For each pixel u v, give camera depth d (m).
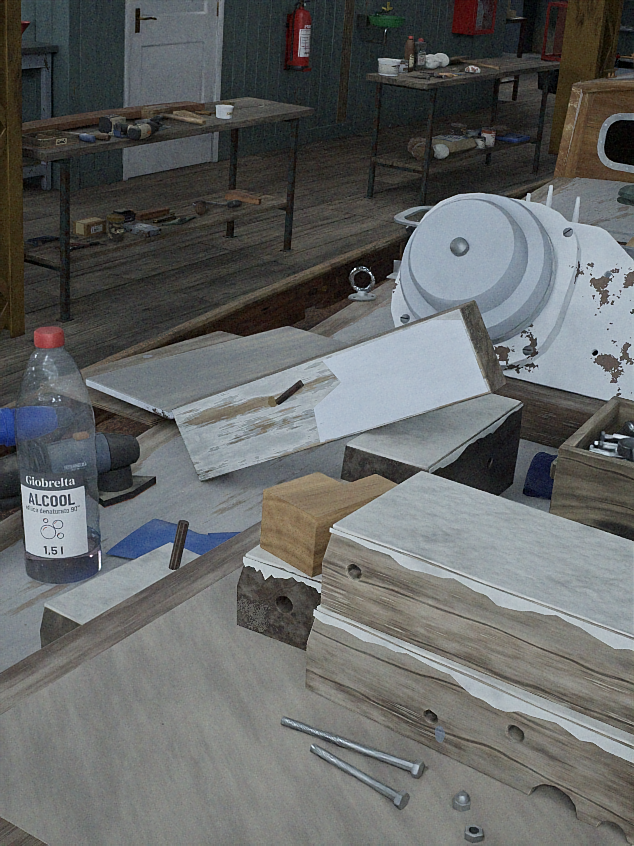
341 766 1.013
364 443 1.631
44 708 1.065
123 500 1.759
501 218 1.992
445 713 1.031
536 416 1.996
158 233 6.129
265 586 1.175
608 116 4.059
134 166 8.469
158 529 1.662
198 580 1.282
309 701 1.102
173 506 1.745
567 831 0.968
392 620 1.047
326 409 1.674
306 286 4.185
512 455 1.827
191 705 1.084
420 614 1.029
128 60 8.126
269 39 9.327
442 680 1.024
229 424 1.764
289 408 1.705
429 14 11.156
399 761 1.019
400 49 10.903
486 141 8.966
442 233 2.023
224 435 1.774
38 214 7.430
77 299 5.999
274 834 0.943
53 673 1.115
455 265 1.997
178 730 1.051
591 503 1.564
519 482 1.871
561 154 4.159
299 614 1.164
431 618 1.023
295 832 0.946
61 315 5.693
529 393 2.012
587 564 1.024
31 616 1.461
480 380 1.548
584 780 0.967
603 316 2.033
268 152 9.635
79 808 0.953
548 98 13.510
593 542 1.060
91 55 7.852
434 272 2.010
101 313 5.832
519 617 0.975
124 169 8.371
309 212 7.933
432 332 1.563
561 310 2.036
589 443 1.635
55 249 5.721
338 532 1.052
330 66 10.081
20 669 1.117
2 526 1.697
